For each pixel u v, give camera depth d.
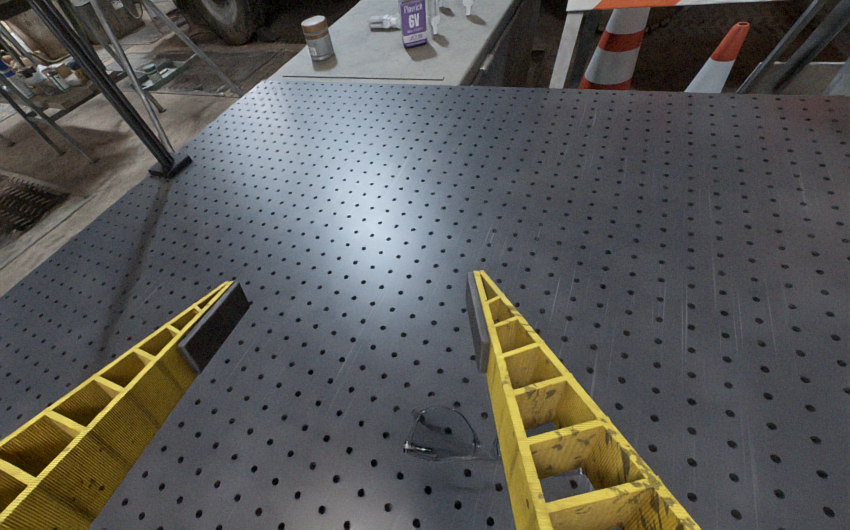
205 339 0.091
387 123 0.580
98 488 0.063
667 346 0.289
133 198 0.583
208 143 0.652
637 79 1.828
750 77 1.207
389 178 0.491
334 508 0.263
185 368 0.086
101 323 0.422
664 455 0.246
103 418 0.064
